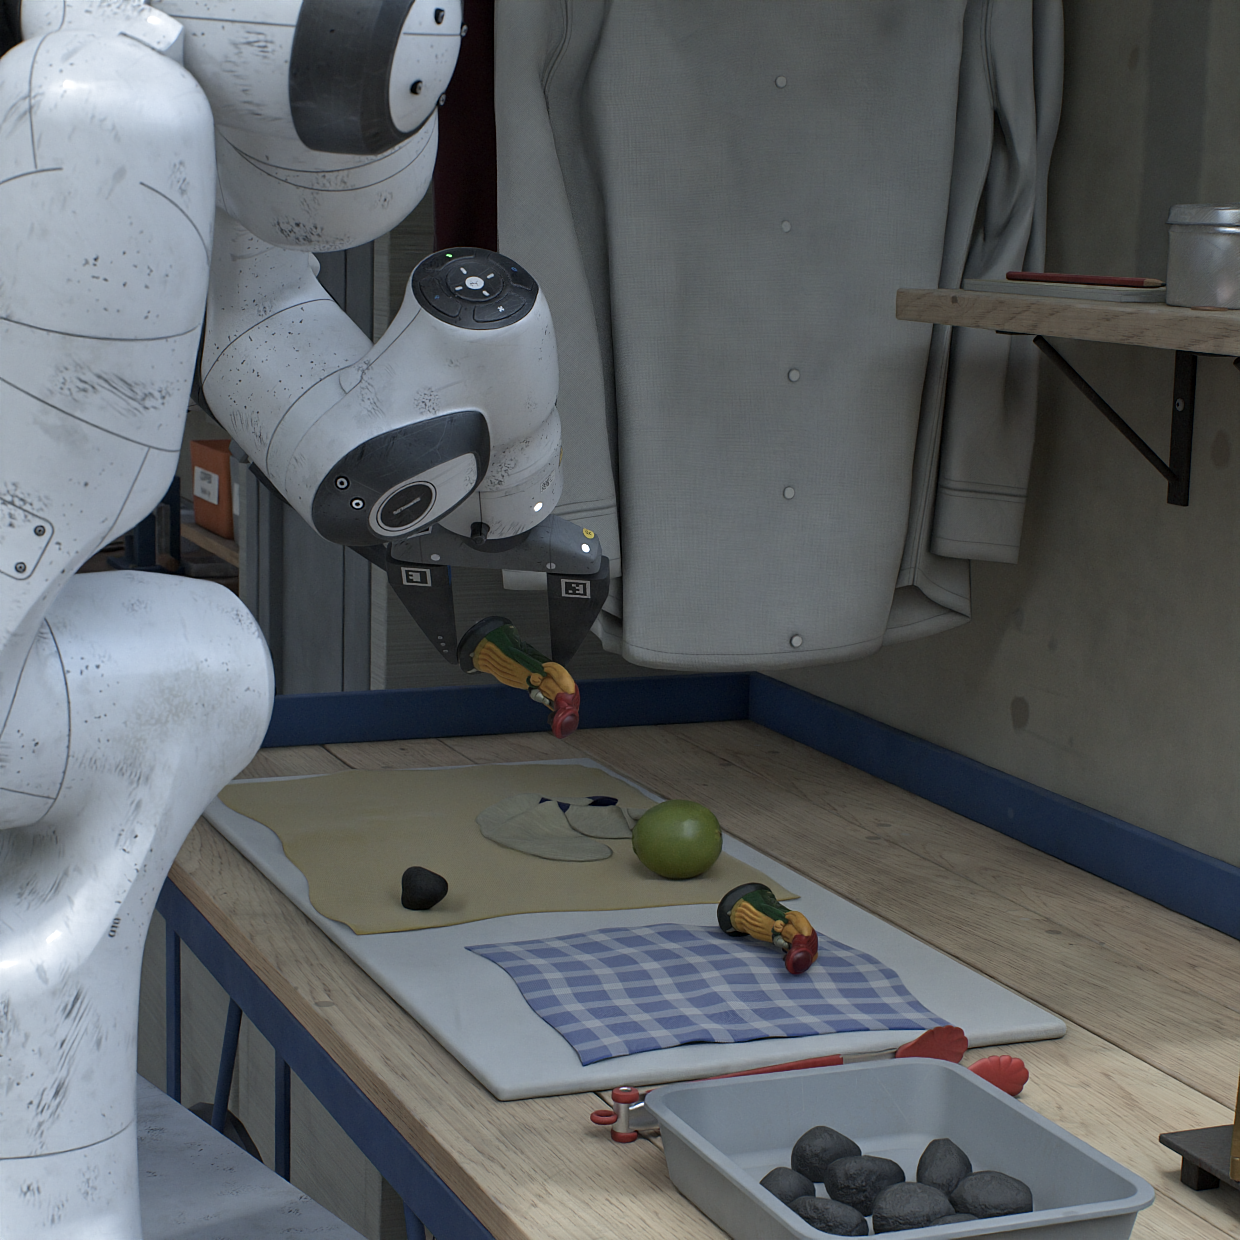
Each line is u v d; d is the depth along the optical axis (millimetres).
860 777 2503
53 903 1155
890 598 2213
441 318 1419
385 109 1075
